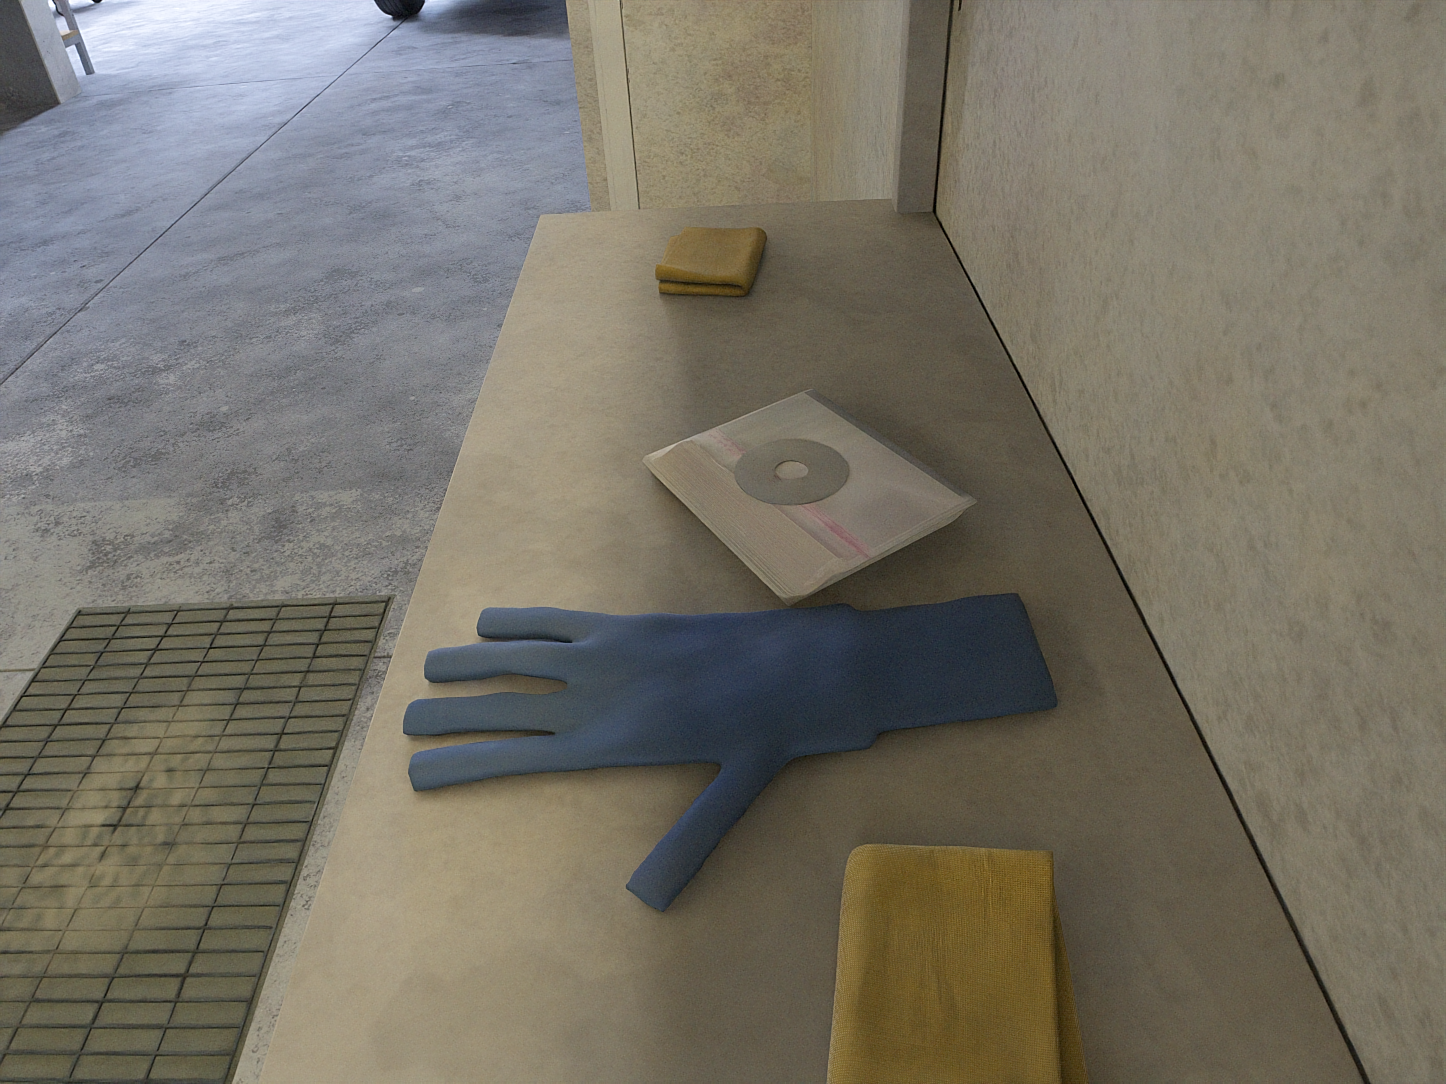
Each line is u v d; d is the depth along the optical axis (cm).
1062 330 46.8
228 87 495.5
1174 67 33.6
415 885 30.5
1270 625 29.4
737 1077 25.7
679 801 32.7
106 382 249.9
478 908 29.8
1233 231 30.4
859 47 105.4
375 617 175.8
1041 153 48.3
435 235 318.0
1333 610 26.2
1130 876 29.8
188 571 188.1
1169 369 35.5
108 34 640.9
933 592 40.2
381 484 208.5
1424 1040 22.7
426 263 300.2
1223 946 27.9
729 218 72.9
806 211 73.5
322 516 200.4
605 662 36.2
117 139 431.2
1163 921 28.6
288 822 141.7
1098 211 41.4
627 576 41.7
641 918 29.4
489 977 28.1
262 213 343.0
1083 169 42.8
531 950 28.7
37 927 128.7
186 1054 115.2
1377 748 24.4
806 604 39.9
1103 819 31.4
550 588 41.3
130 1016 119.3
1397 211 22.7
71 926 129.2
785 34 153.6
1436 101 21.0
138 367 255.6
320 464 215.4
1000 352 55.6
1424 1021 22.7
